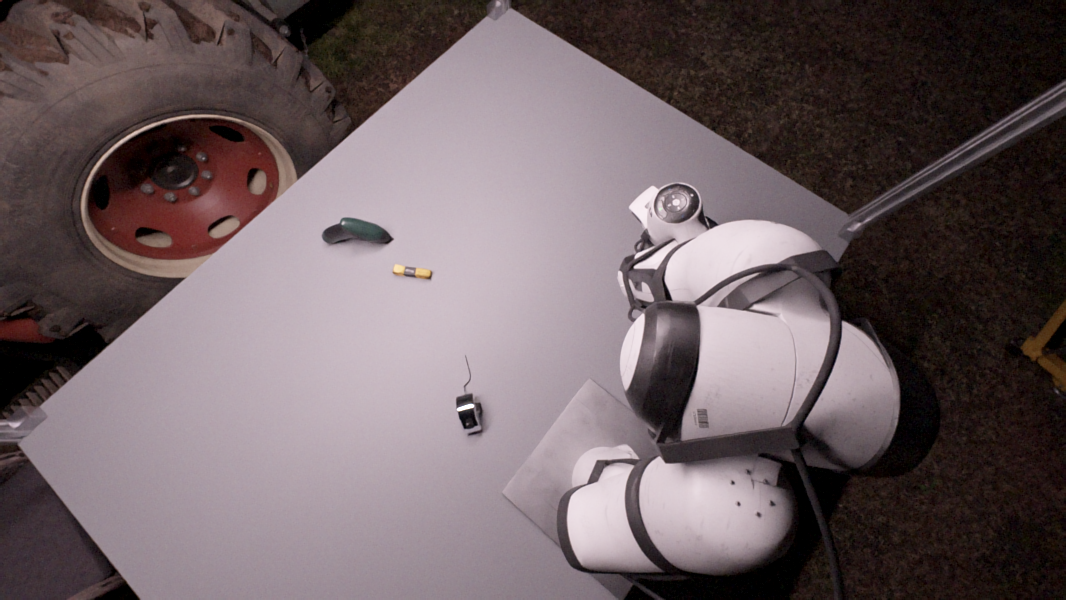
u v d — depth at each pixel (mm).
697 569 332
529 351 955
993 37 2403
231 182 1548
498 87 1194
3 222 950
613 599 804
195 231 1514
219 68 1107
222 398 917
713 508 285
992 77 2302
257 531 836
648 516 362
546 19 2427
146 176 1335
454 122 1154
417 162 1113
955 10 2464
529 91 1190
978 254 1975
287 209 1066
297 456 881
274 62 1222
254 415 906
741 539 276
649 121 1160
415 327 971
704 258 376
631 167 1112
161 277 1385
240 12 1180
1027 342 1734
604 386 931
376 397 920
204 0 1044
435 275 1012
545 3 2465
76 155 986
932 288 1895
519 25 1269
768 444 263
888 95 2241
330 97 1445
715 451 281
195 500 853
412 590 806
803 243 315
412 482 867
